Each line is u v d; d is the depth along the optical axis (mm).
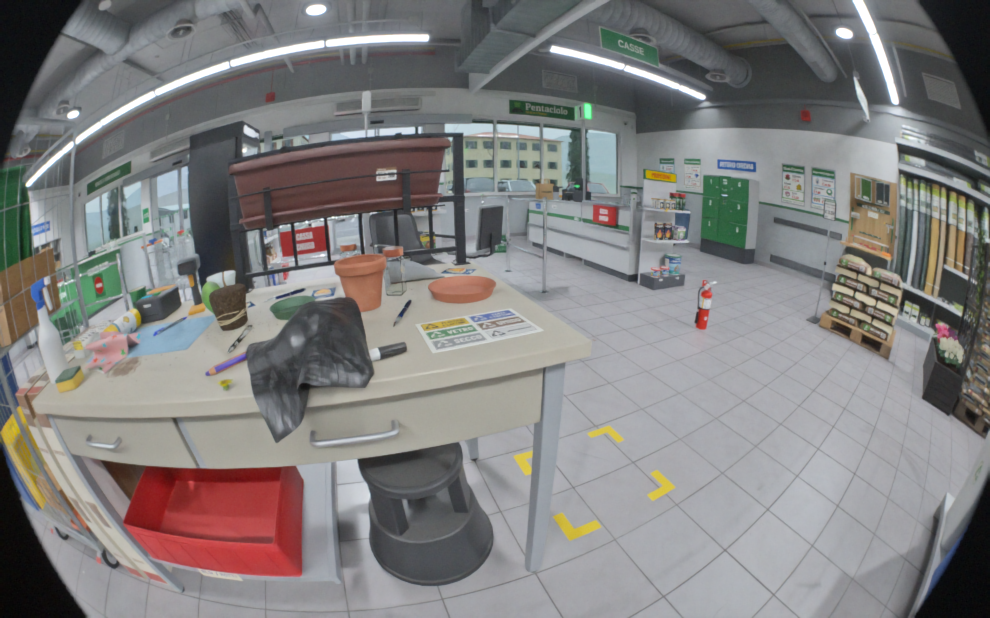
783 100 3735
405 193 820
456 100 6140
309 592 683
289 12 3147
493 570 871
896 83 1223
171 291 727
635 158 7983
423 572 791
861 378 1513
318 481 937
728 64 4026
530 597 766
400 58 5441
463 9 4235
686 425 1507
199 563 450
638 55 3061
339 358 442
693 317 2882
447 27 5023
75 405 227
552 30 3153
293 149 836
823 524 684
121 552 315
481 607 733
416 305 767
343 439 471
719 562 748
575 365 2170
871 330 1848
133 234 4180
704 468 1206
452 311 727
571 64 6640
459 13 4471
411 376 483
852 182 2964
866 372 1559
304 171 719
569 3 2520
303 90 4971
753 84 4231
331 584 739
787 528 761
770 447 1217
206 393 385
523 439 1521
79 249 3218
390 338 600
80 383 287
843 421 1192
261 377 440
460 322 665
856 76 2047
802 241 4241
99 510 281
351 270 674
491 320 674
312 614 605
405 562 789
